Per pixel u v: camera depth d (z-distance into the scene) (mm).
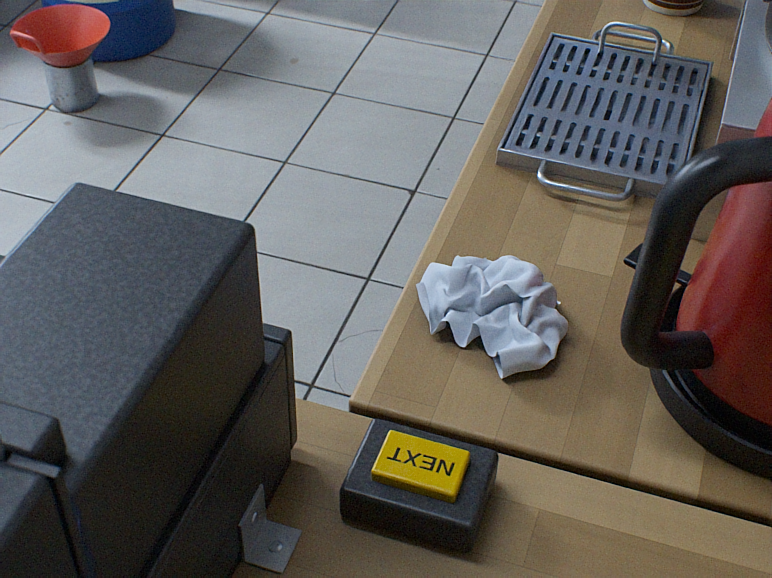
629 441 695
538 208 865
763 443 677
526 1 3019
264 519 638
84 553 433
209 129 2538
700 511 656
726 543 640
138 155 2457
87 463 422
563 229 847
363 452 647
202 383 511
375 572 620
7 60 2735
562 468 688
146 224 526
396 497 624
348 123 2569
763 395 654
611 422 706
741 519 654
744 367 654
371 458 644
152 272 501
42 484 391
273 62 2758
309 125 2561
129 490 460
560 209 865
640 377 735
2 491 386
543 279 805
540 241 836
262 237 2260
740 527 649
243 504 600
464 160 2473
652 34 1068
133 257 509
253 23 2898
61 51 2561
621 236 843
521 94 985
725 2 1119
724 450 679
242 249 521
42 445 404
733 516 666
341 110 2608
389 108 2619
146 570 497
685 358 663
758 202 614
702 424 683
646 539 641
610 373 737
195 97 2637
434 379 729
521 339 737
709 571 626
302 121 2571
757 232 618
